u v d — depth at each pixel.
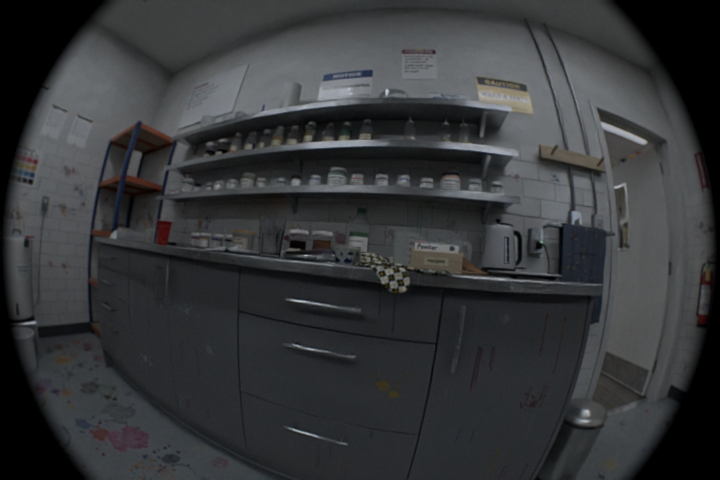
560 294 0.496
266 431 0.692
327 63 1.409
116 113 1.403
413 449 0.585
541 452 0.484
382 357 0.626
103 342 1.009
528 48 1.099
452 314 0.595
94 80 1.003
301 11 1.395
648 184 1.074
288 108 1.206
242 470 0.708
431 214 1.206
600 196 0.979
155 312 0.843
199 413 0.767
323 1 1.297
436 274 0.558
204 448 0.764
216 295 0.757
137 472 0.435
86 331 1.298
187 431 0.834
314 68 1.428
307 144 1.160
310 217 1.347
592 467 0.510
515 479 0.491
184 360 0.789
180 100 1.772
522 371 0.537
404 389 0.607
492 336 0.566
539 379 0.522
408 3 1.268
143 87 1.602
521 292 0.522
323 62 1.417
